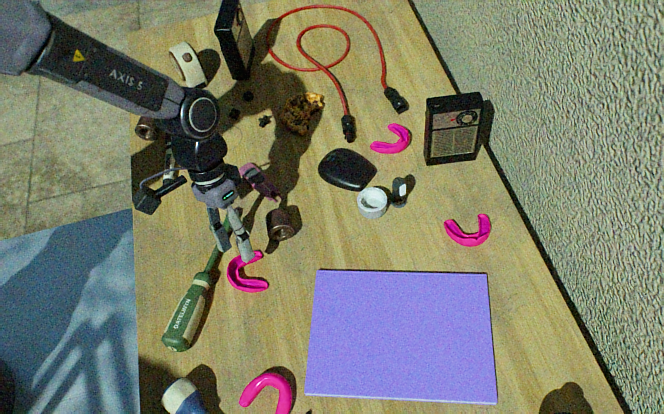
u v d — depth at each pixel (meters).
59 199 1.923
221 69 1.088
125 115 2.125
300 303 0.796
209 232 0.877
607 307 0.742
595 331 0.791
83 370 0.857
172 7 2.481
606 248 0.709
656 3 0.520
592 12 0.619
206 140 0.687
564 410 0.686
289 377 0.738
